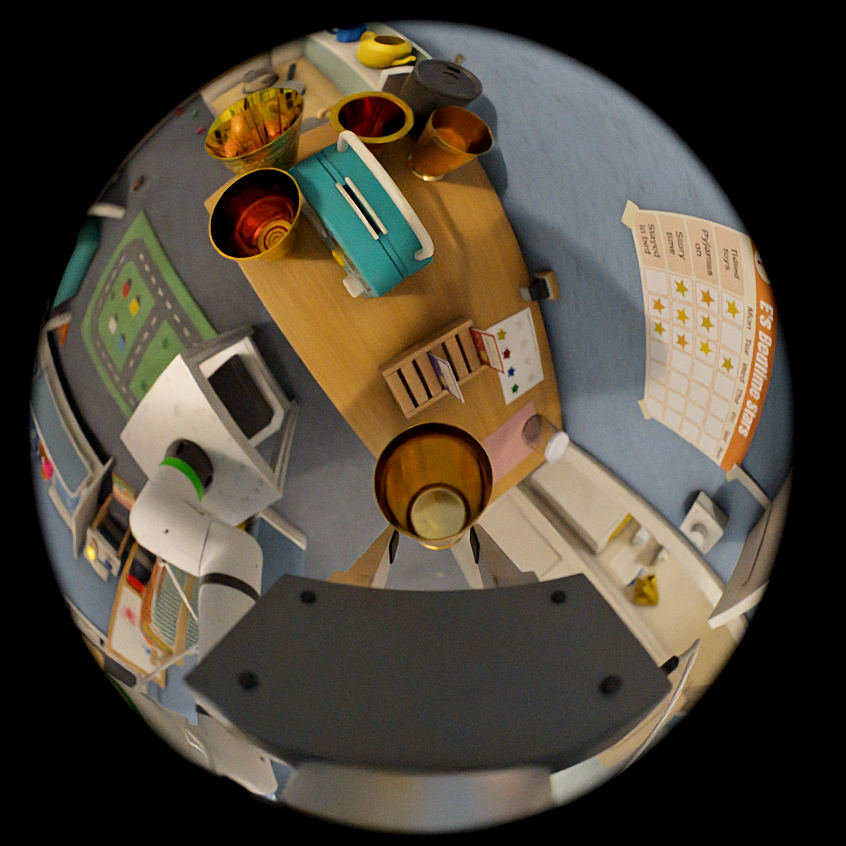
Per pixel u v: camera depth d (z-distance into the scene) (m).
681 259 0.109
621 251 0.187
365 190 0.173
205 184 0.475
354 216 0.183
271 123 0.098
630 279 0.202
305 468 1.249
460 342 0.360
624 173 0.100
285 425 0.841
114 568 0.569
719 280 0.069
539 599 0.071
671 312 0.164
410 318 0.347
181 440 0.420
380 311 0.330
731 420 0.116
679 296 0.140
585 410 0.464
